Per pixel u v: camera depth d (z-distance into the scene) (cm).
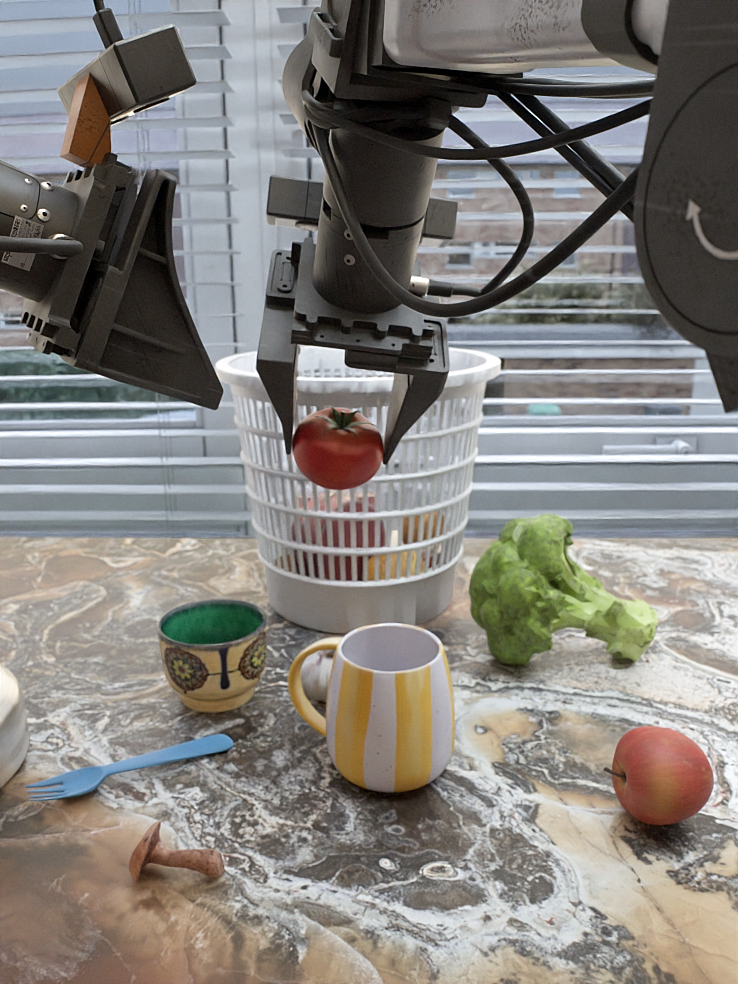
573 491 126.5
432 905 46.8
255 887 48.4
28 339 40.9
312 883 48.7
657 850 50.7
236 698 68.2
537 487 116.3
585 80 100.8
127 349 39.0
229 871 49.7
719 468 124.8
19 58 100.9
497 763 60.3
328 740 58.3
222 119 102.6
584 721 65.5
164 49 32.8
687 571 96.3
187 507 129.0
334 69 34.6
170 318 39.8
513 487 116.4
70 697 70.1
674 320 17.6
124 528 131.2
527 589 68.7
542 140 28.1
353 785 58.0
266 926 45.4
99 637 81.4
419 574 80.2
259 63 109.3
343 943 44.2
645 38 20.0
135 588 93.6
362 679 54.5
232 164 113.7
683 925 44.7
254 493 82.3
